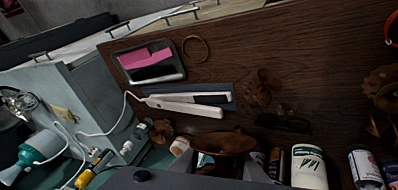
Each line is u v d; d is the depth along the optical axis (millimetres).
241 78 443
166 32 447
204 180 73
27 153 697
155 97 565
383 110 292
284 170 475
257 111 481
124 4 1307
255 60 405
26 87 624
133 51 518
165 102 515
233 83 459
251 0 565
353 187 447
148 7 1252
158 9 1234
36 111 713
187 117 596
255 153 486
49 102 625
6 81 657
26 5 1684
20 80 611
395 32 295
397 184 367
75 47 803
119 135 658
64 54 708
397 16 284
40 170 894
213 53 433
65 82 514
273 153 512
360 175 373
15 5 1731
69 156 882
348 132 421
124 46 522
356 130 411
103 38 798
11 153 835
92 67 576
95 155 681
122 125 670
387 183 385
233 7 548
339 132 429
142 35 480
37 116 739
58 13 1594
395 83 265
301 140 482
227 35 397
